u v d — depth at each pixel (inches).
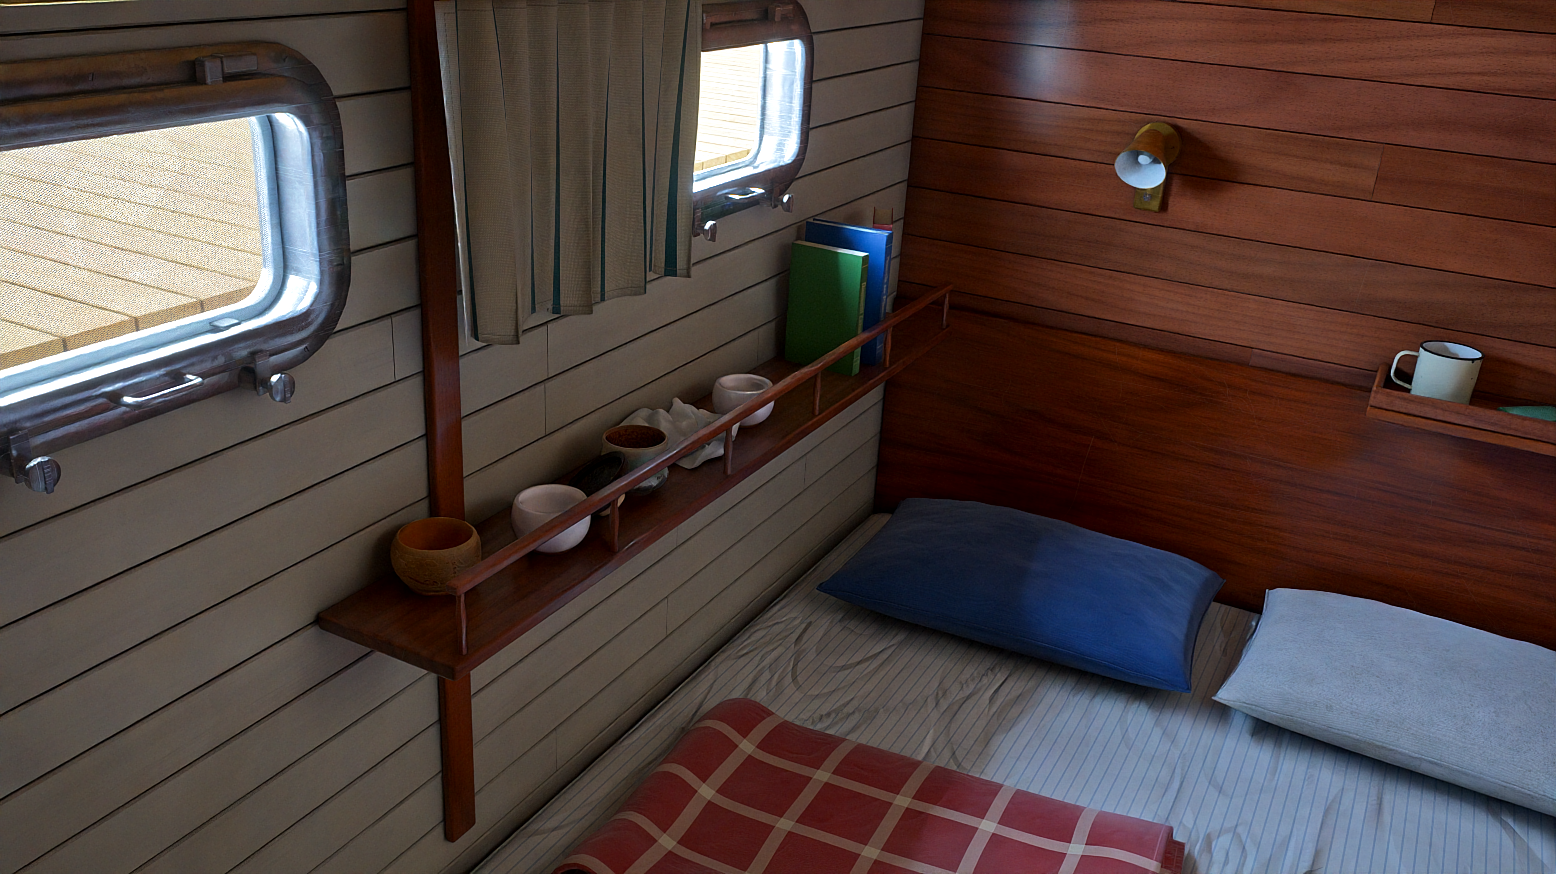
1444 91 75.93
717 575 80.45
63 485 38.96
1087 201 87.73
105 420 39.46
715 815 64.87
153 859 45.52
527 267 50.85
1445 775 70.70
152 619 43.03
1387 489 83.62
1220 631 87.37
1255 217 83.00
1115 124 85.29
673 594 75.80
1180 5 81.19
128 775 43.60
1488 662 74.58
